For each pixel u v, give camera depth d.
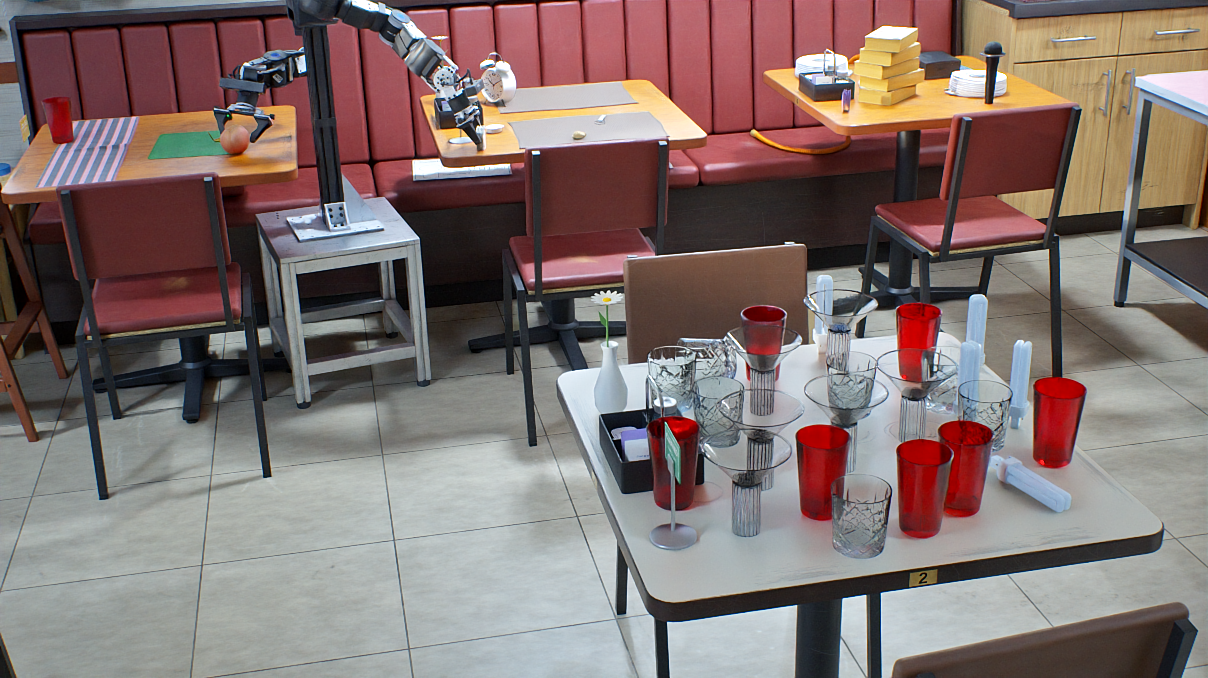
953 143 3.799
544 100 4.398
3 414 4.135
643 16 4.953
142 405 4.168
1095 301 4.735
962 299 4.781
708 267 2.808
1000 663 1.592
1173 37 5.053
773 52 5.086
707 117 5.102
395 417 4.053
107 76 4.644
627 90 4.503
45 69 4.599
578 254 3.951
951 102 4.256
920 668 1.560
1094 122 5.118
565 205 3.661
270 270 4.359
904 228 4.127
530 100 4.403
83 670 2.976
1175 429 3.865
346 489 3.669
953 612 3.093
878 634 2.695
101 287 3.802
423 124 4.899
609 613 3.121
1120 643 1.635
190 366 4.253
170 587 3.261
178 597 3.222
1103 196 5.244
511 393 4.182
